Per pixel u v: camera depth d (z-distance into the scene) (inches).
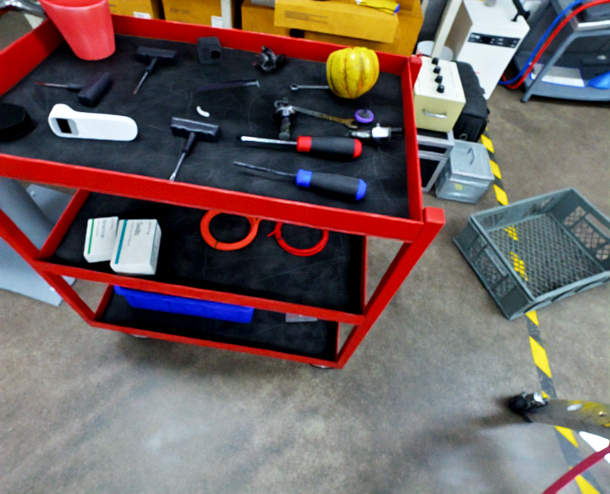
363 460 41.87
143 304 42.04
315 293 31.82
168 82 26.67
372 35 68.79
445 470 41.82
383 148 24.44
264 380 46.14
